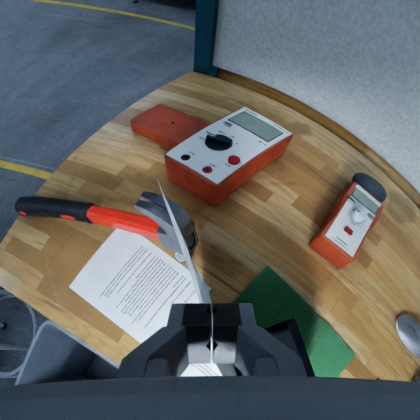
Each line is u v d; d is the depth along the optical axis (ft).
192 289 1.098
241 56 0.473
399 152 0.796
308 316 1.189
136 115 0.744
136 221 0.802
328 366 1.264
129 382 0.175
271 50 0.389
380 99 0.479
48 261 0.948
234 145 0.765
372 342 1.277
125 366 0.216
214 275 1.096
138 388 0.171
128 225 0.815
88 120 2.269
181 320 0.264
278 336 0.802
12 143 1.958
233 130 0.734
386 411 0.172
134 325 1.101
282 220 1.061
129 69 1.771
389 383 0.192
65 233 0.924
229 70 0.615
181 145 0.736
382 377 1.336
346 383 0.187
